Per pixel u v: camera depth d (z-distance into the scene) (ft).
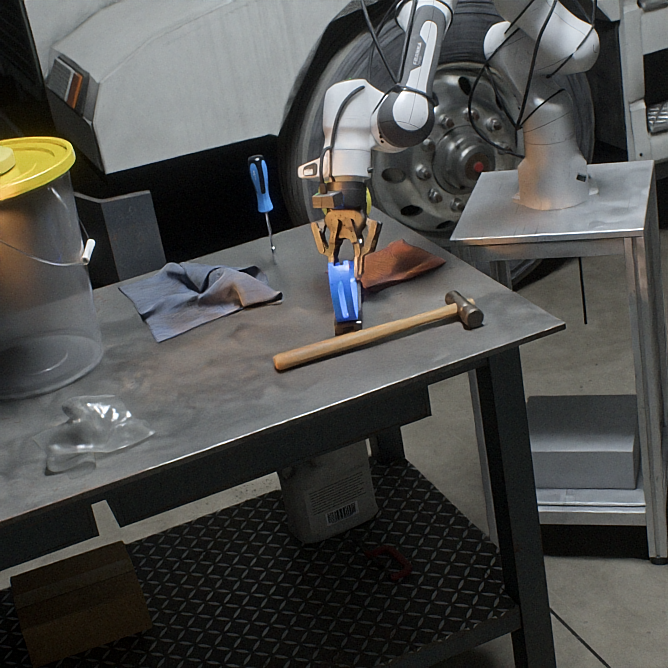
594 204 9.166
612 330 13.262
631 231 8.649
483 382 7.482
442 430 12.054
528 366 12.884
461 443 11.784
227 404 7.014
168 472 6.819
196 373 7.430
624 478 9.750
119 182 21.020
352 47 12.849
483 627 7.945
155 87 11.989
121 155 12.076
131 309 8.471
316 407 6.803
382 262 8.384
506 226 9.087
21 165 7.435
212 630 8.307
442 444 11.827
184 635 8.312
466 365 7.288
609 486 9.816
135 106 11.978
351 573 8.595
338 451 8.828
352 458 8.891
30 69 14.842
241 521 9.405
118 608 8.318
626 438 9.799
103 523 11.635
